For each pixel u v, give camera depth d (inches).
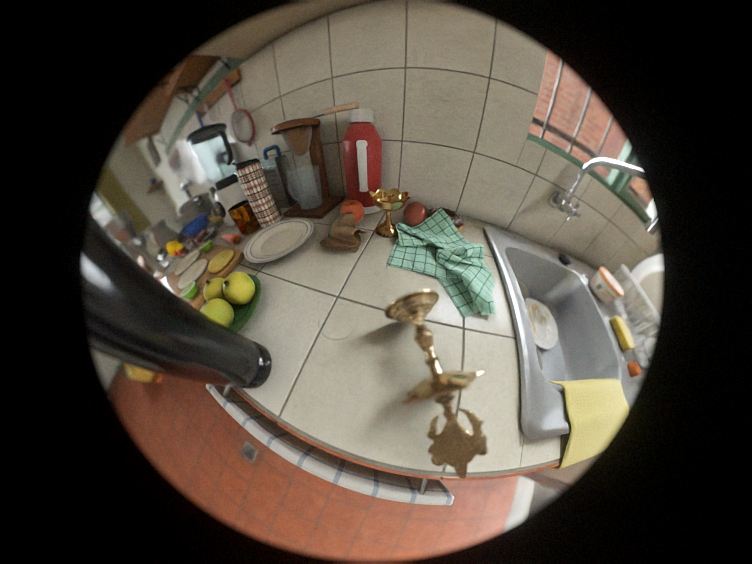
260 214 13.08
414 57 5.09
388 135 12.09
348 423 4.68
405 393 5.53
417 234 11.86
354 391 5.64
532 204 11.31
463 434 3.11
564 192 8.17
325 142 14.03
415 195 16.74
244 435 20.01
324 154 15.35
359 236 12.17
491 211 14.44
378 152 11.28
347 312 8.33
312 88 8.71
